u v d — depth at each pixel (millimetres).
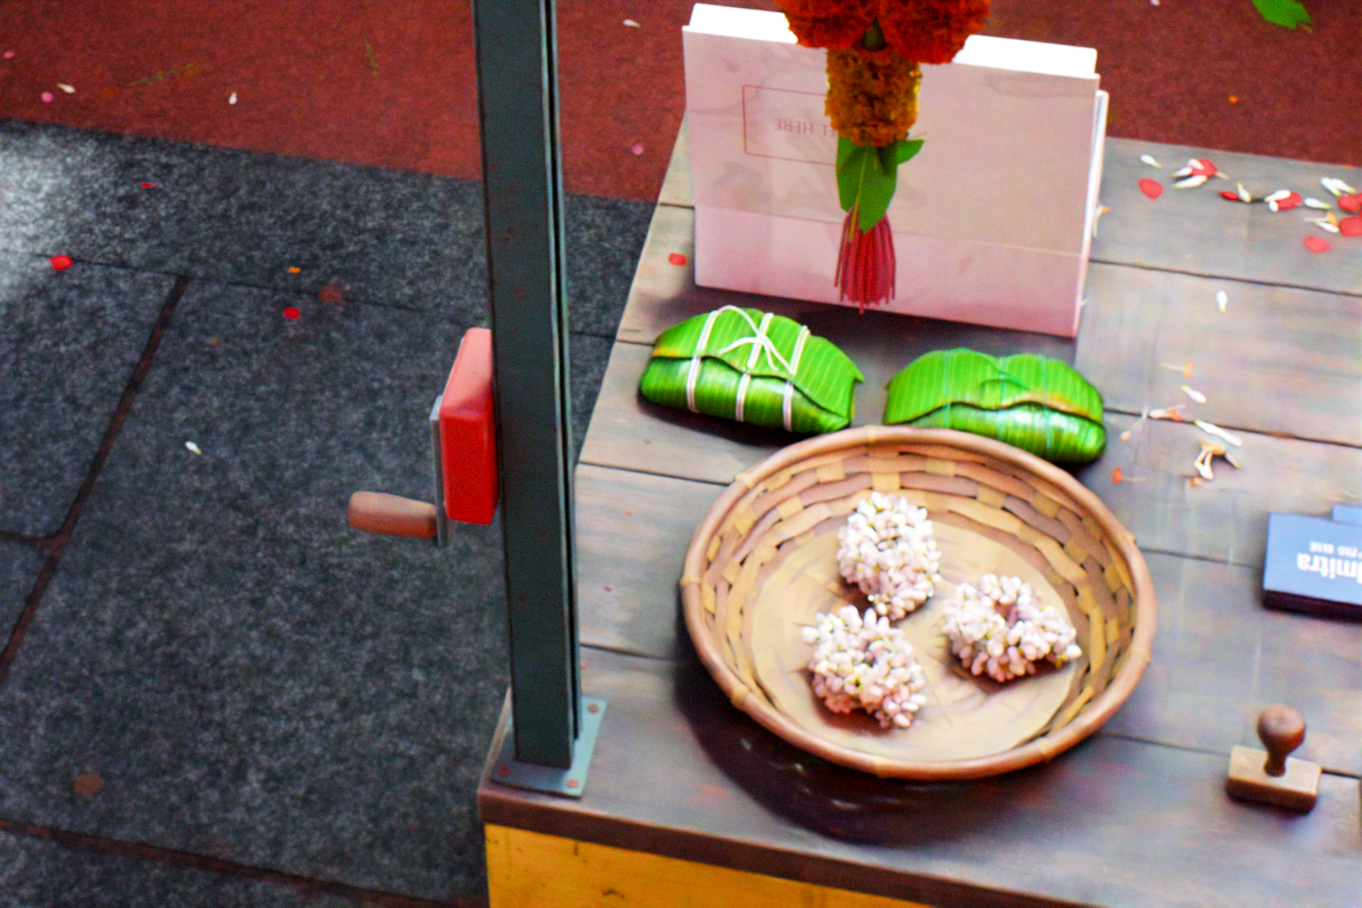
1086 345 2516
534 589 2121
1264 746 2135
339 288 3696
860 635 2251
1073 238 2457
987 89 2361
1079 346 2516
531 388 2010
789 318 2565
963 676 2257
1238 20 3960
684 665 2292
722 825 2181
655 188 3795
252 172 3869
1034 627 2235
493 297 1973
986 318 2536
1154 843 2144
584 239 3730
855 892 2172
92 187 3869
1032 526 2345
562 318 2005
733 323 2482
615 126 3890
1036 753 2136
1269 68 3884
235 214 3811
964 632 2249
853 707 2225
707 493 2422
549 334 1978
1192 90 3863
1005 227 2468
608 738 2247
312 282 3707
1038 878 2129
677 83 3946
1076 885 2122
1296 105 3827
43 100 4012
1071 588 2306
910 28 1693
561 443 2048
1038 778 2193
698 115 2468
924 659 2271
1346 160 3743
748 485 2349
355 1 4124
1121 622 2248
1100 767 2195
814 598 2324
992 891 2128
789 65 2399
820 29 1704
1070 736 2143
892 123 1734
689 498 2419
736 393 2446
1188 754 2199
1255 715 2220
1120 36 3953
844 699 2226
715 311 2578
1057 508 2336
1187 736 2210
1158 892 2113
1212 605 2300
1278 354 2493
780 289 2579
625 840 2205
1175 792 2174
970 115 2386
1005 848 2149
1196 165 2666
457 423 2019
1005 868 2137
